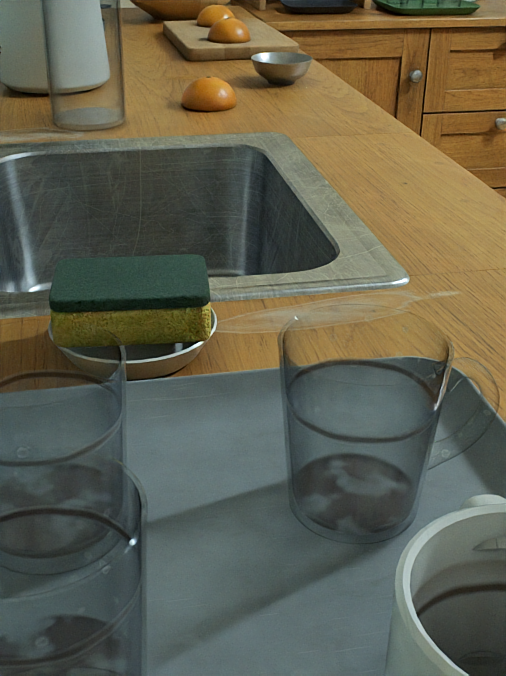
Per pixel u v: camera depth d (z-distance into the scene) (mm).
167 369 523
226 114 1108
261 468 442
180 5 1747
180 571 376
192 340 524
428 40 2258
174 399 483
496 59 2325
